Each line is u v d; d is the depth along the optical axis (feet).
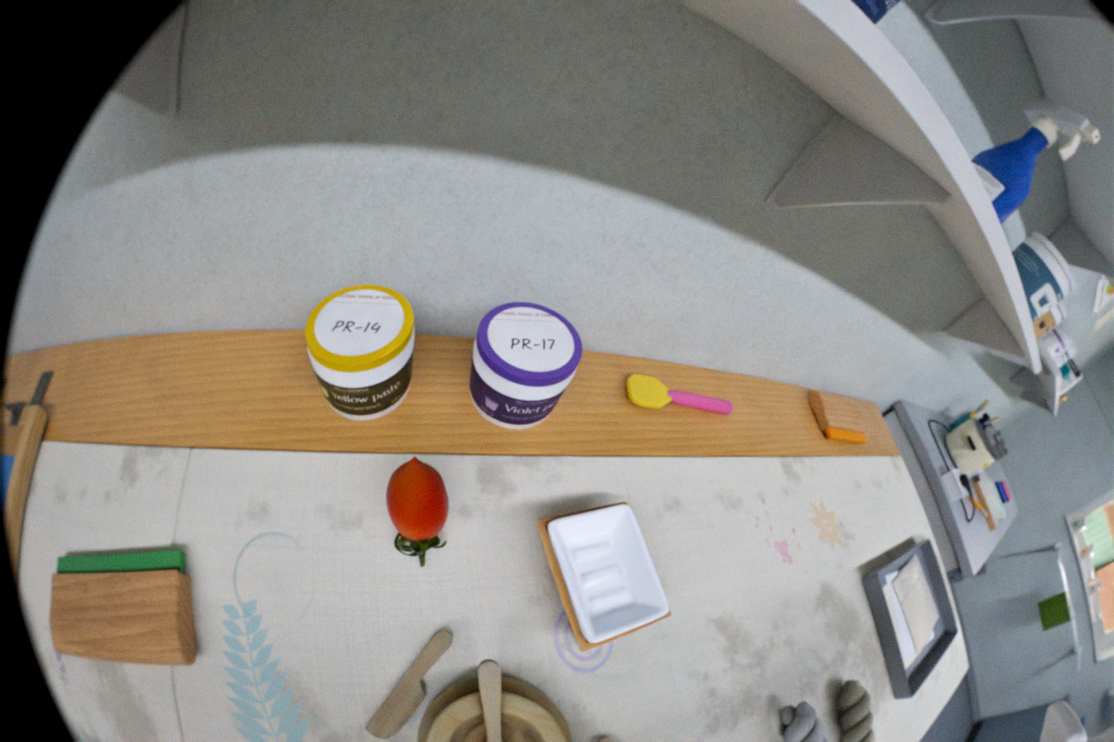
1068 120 0.353
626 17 0.541
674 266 1.393
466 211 0.978
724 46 0.636
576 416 1.498
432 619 0.915
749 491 1.725
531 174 0.930
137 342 0.605
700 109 0.824
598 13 0.521
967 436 2.989
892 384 2.818
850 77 0.406
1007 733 4.245
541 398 1.201
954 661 1.902
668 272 1.416
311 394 1.021
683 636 1.231
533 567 1.134
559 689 0.971
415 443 1.144
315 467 0.933
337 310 0.887
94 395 0.407
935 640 1.877
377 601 0.862
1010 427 6.398
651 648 1.161
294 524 0.826
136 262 0.420
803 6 0.231
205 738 0.345
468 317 1.376
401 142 0.701
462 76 0.596
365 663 0.758
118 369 0.519
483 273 1.214
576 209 1.082
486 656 0.933
